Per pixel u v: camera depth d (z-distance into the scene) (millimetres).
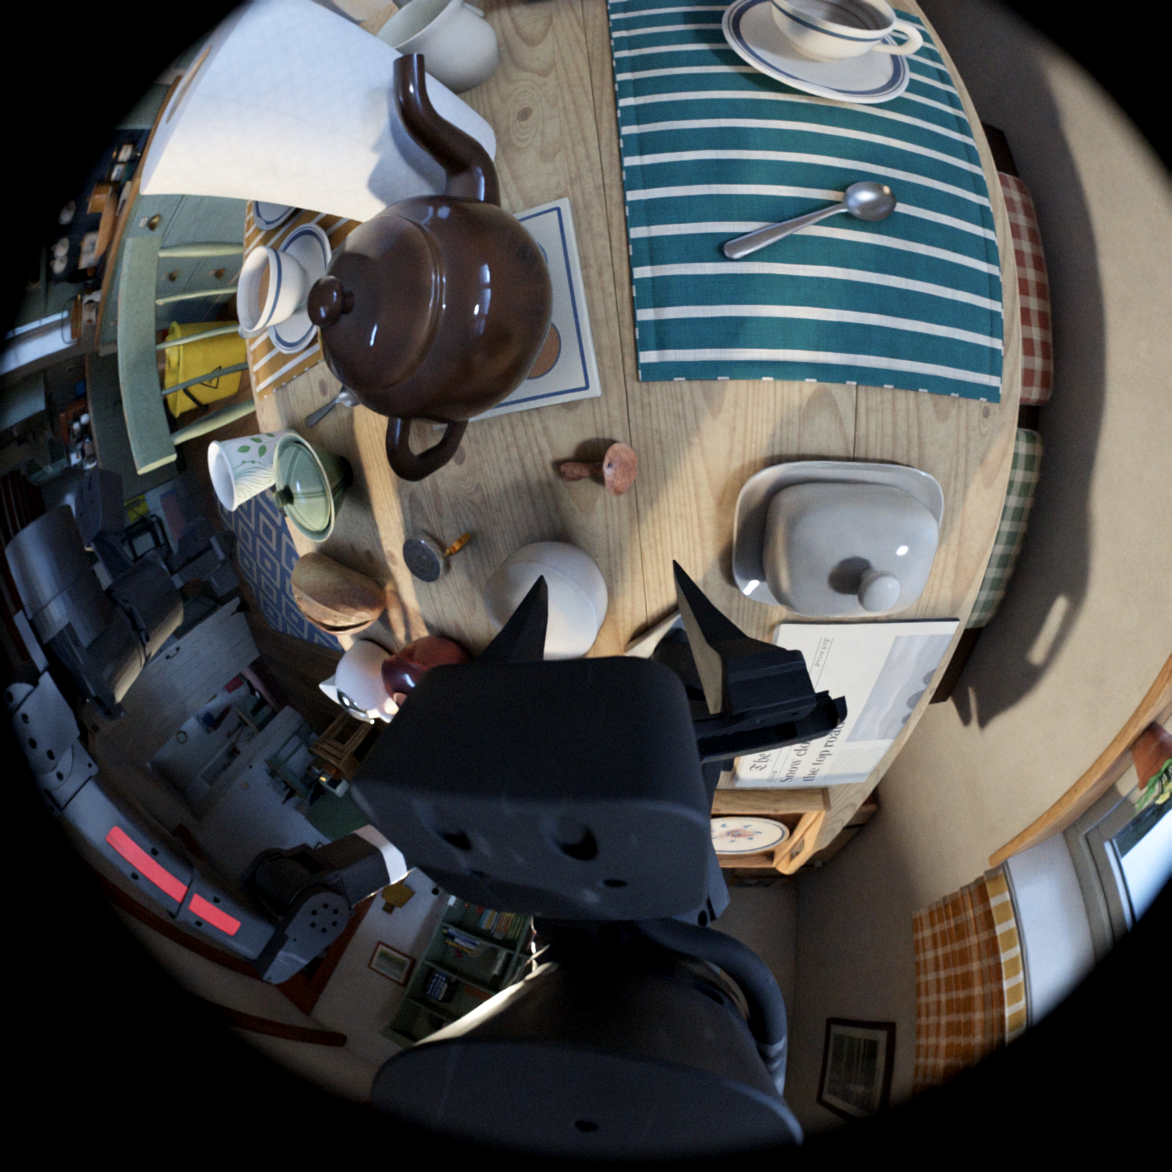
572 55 136
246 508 1636
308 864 158
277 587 1869
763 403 235
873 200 153
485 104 164
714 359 228
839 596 208
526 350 178
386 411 168
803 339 209
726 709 116
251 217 216
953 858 424
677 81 140
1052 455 377
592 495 287
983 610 512
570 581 240
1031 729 360
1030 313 301
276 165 70
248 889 91
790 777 380
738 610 303
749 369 225
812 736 111
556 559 251
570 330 230
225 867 1183
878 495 208
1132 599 187
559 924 60
